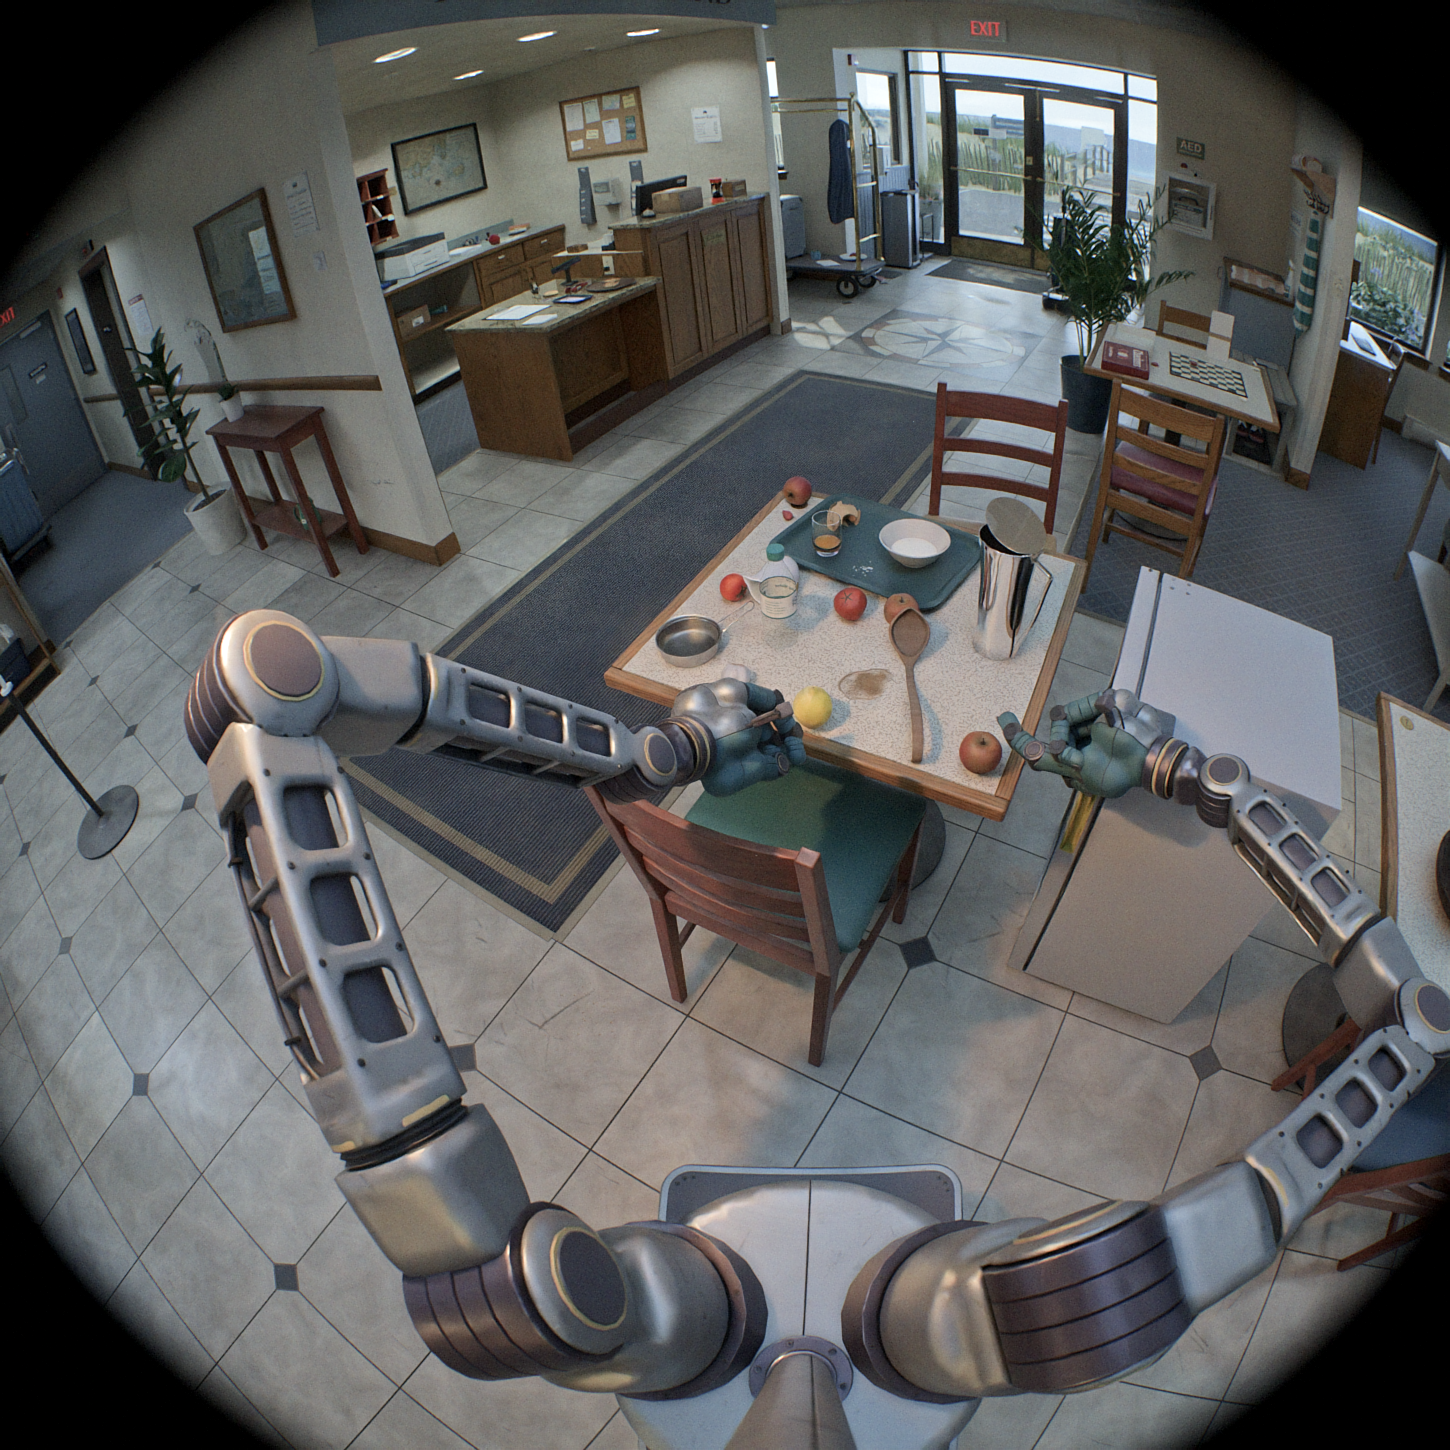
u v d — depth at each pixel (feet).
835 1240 1.871
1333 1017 4.608
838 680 4.513
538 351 10.898
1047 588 3.961
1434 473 7.191
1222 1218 1.180
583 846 6.880
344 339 8.142
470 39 7.351
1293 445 10.474
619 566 9.902
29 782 8.248
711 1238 1.852
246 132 6.133
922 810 4.945
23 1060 5.062
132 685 9.542
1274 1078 4.514
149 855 7.115
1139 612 4.207
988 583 4.171
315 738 1.627
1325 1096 1.421
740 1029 5.558
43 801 7.919
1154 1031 5.055
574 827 7.038
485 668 8.740
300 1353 3.543
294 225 7.032
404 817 7.274
